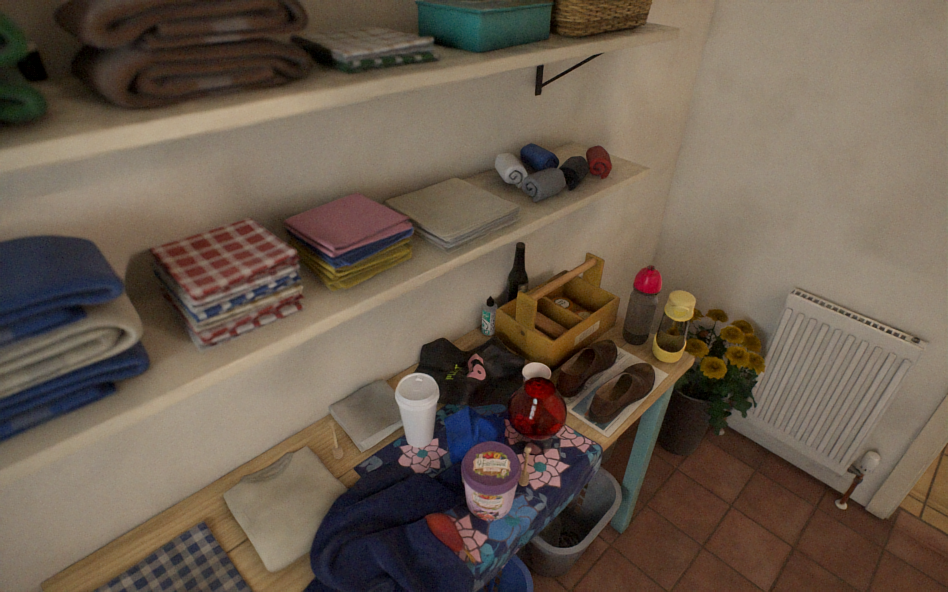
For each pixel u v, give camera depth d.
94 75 0.557
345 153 0.993
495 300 1.556
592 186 1.237
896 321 1.712
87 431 0.611
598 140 1.587
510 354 1.379
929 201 1.534
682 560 1.824
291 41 0.836
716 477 2.108
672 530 1.914
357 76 0.702
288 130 0.895
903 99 1.489
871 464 1.859
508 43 0.892
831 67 1.579
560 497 1.116
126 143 0.519
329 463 1.138
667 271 2.257
